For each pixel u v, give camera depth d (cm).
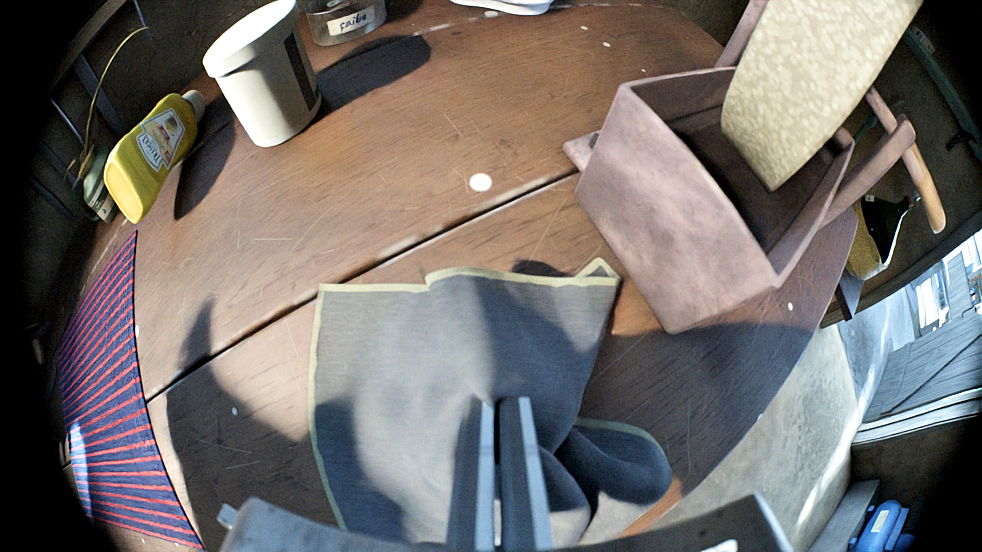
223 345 14.2
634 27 30.0
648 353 16.4
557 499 10.7
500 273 14.2
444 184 19.2
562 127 21.8
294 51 15.2
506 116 21.8
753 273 9.9
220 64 11.1
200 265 15.7
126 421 8.5
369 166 19.4
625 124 12.7
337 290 16.2
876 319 114.8
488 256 17.8
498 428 8.9
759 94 8.8
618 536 11.7
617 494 12.0
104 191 12.2
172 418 11.1
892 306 121.9
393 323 15.1
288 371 14.3
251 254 16.5
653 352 16.4
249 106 15.3
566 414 12.3
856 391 95.1
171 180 17.9
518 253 18.0
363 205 18.3
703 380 16.0
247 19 12.8
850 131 64.6
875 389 94.6
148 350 12.4
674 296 14.9
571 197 19.6
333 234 17.5
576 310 15.4
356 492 12.3
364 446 13.1
